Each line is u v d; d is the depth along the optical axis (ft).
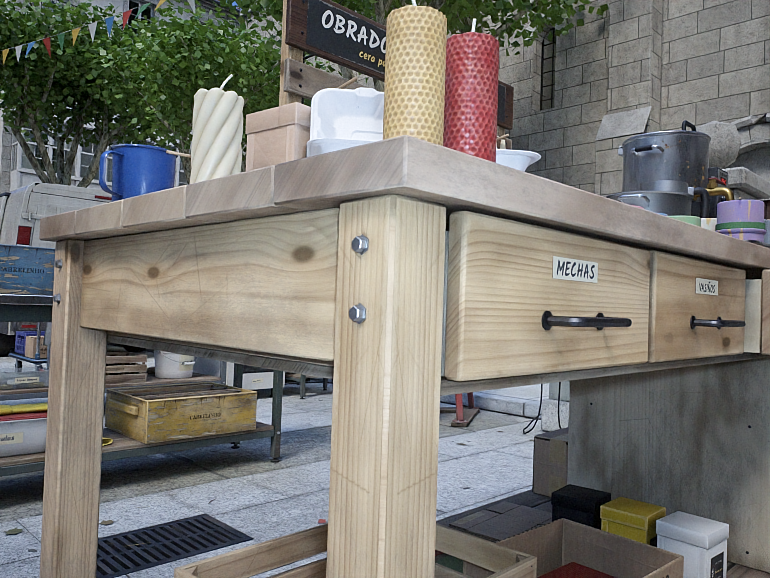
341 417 1.534
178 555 6.034
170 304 2.322
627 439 4.879
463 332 1.568
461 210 1.671
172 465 9.272
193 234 2.222
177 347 2.552
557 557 4.095
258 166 2.592
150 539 6.412
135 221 2.304
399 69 1.473
